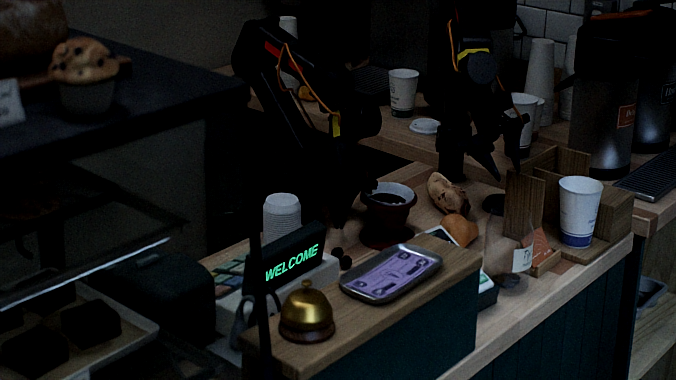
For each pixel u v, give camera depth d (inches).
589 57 88.84
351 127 74.63
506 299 70.12
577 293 74.51
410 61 118.27
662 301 106.32
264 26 80.33
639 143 98.00
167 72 47.87
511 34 108.14
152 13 115.84
